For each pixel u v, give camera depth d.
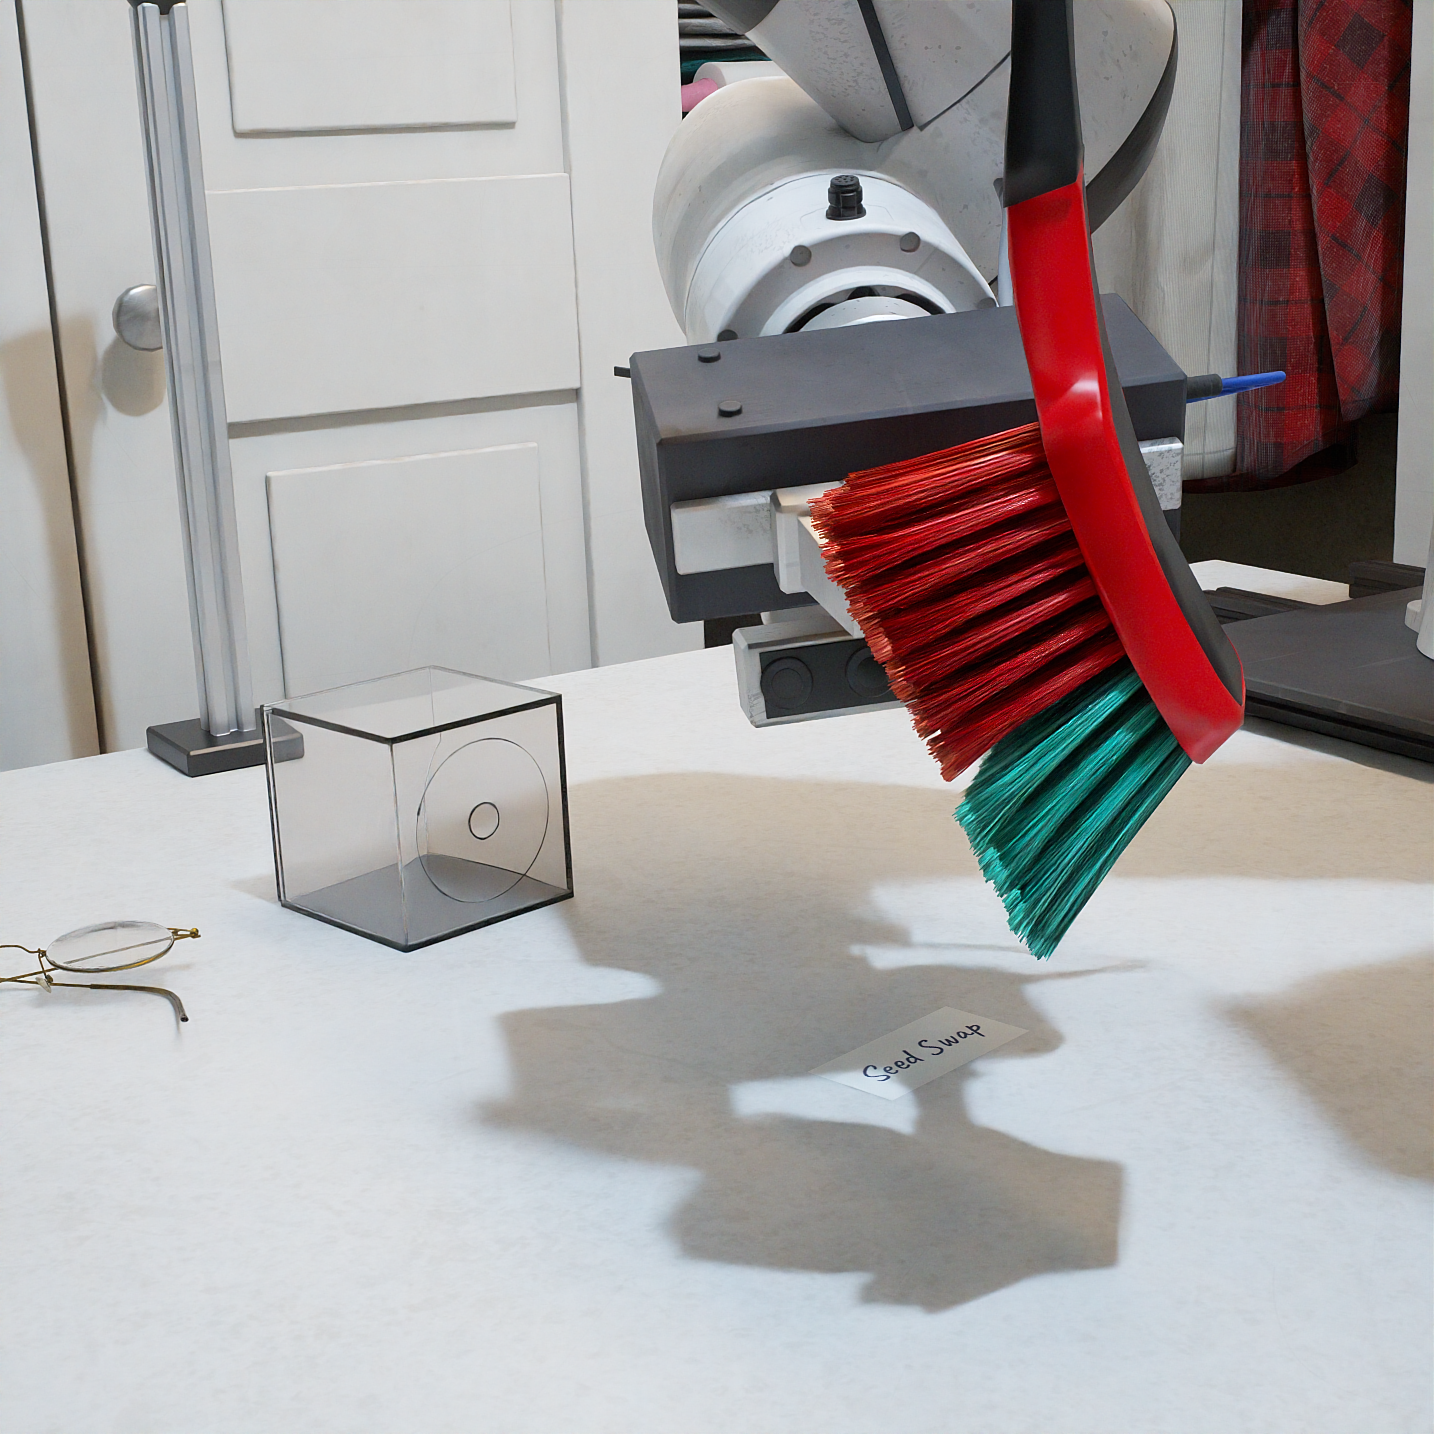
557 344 1.269
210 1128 0.634
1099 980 0.716
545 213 1.250
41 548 1.140
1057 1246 0.547
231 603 1.009
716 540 0.564
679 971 0.739
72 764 1.026
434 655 1.271
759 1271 0.541
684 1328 0.516
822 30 0.651
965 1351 0.502
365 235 1.197
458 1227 0.569
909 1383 0.490
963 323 0.602
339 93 1.178
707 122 0.732
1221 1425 0.469
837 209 0.626
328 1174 0.602
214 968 0.759
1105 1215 0.561
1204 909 0.776
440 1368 0.504
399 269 1.211
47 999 0.737
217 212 1.153
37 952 0.738
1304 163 1.777
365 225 1.196
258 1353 0.513
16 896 0.843
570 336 1.273
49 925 0.809
